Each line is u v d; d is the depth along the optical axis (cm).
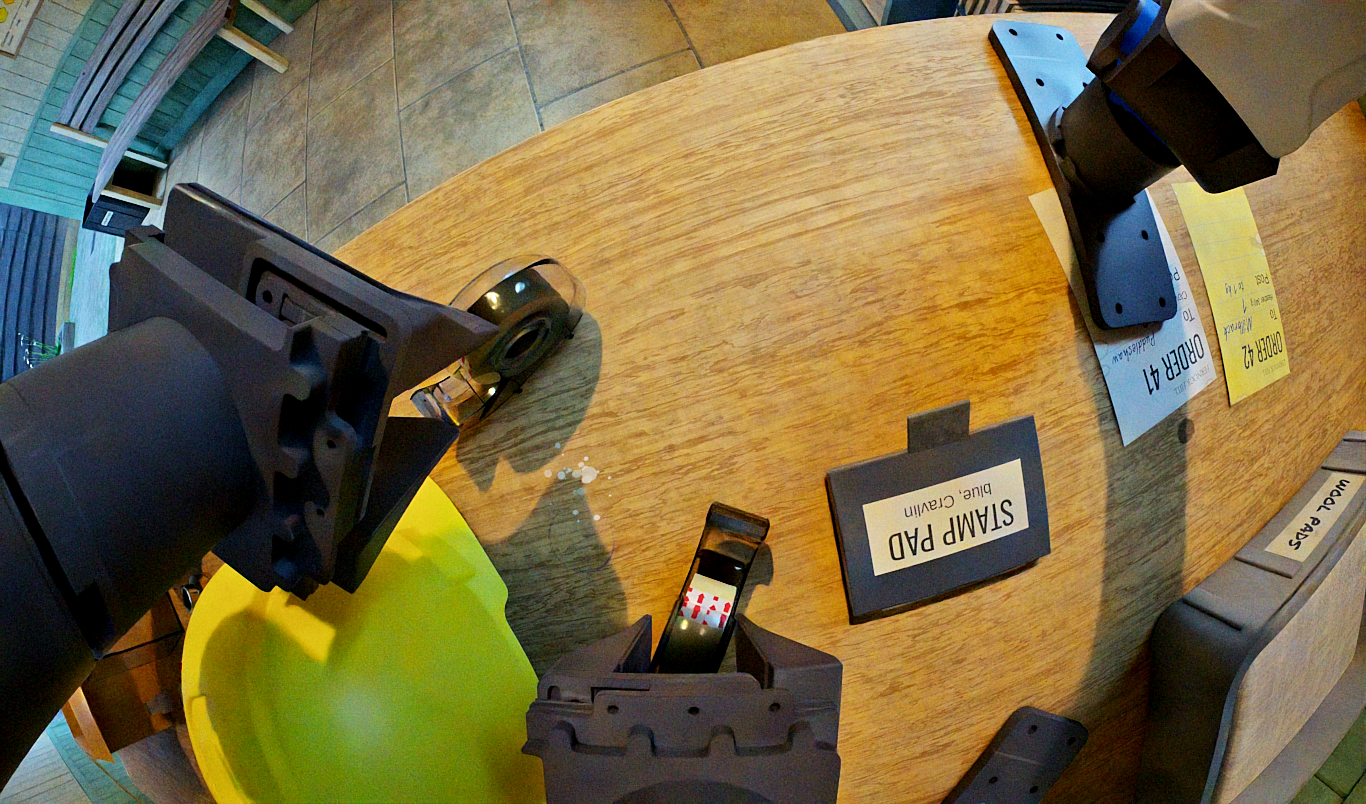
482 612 23.5
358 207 130.4
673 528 25.2
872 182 23.0
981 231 21.9
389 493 14.8
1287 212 14.9
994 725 21.4
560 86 117.2
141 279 7.2
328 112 135.7
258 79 149.5
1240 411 17.6
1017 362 21.6
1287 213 14.9
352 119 132.7
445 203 27.9
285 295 9.2
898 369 23.0
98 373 5.2
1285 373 16.0
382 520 13.8
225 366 8.0
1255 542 16.1
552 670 13.0
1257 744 10.8
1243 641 11.5
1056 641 20.8
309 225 135.3
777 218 24.1
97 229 147.6
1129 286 18.9
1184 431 19.0
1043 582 21.2
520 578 26.9
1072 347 20.9
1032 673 21.1
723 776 10.3
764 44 106.4
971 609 22.1
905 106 22.5
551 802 10.3
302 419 8.9
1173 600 18.8
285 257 8.8
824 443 23.7
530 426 26.7
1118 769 18.9
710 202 24.7
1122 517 20.1
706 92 24.7
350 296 9.1
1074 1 43.8
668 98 25.1
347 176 132.0
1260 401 17.0
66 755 54.6
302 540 10.2
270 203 141.2
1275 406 16.5
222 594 15.7
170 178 165.7
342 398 9.2
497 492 27.1
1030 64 19.6
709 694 11.3
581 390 26.1
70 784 41.1
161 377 6.5
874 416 23.2
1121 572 20.0
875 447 23.2
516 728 20.1
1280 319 16.0
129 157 147.9
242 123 149.8
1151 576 19.4
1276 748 9.8
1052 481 21.2
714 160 24.7
